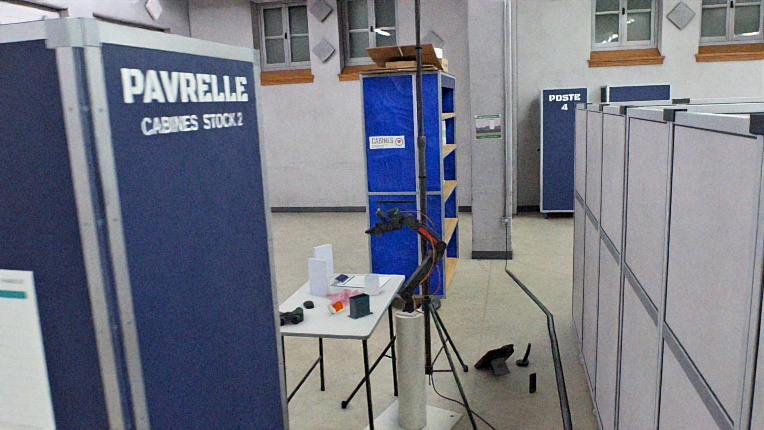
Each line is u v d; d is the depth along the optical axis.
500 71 6.275
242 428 1.247
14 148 0.813
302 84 9.839
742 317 1.171
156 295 0.948
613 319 2.721
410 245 5.019
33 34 0.770
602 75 8.764
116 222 0.850
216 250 1.143
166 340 0.975
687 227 1.553
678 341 1.628
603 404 3.010
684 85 8.535
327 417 3.435
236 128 1.227
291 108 9.963
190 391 1.046
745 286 1.157
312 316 3.033
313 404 3.594
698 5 8.290
